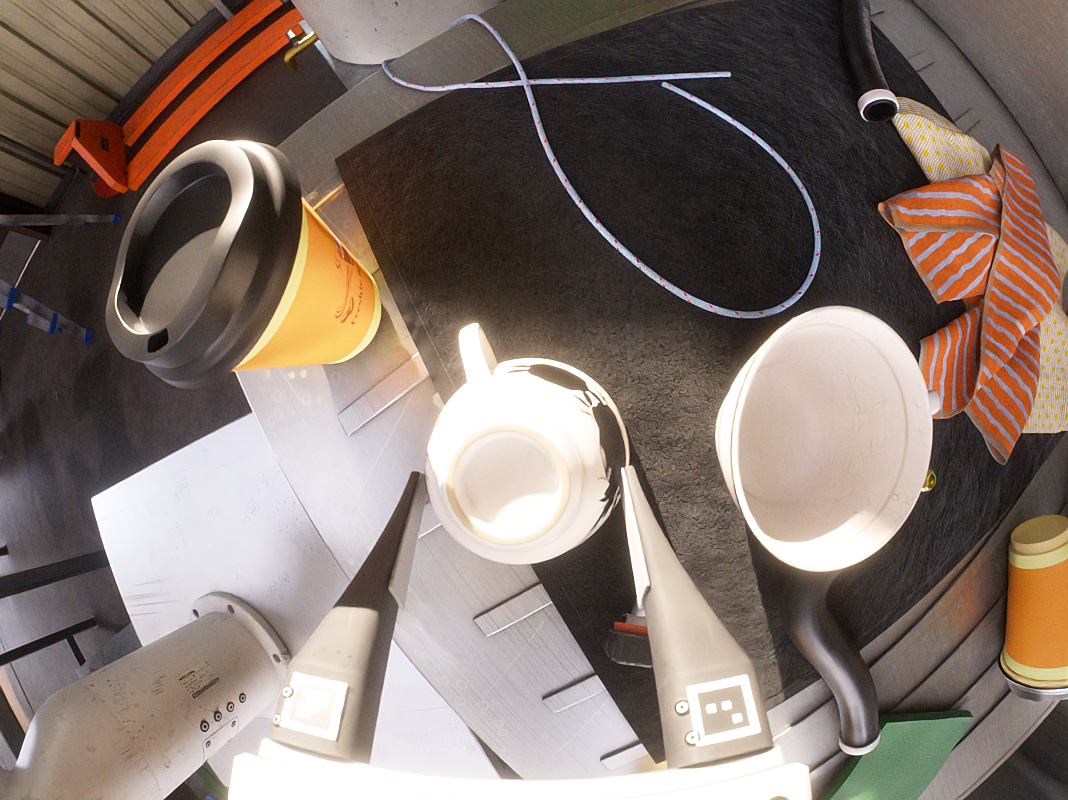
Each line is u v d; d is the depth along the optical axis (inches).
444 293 7.82
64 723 3.69
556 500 4.81
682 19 7.66
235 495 11.01
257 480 10.94
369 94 8.45
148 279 3.87
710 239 7.41
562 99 7.81
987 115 6.76
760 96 7.41
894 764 5.85
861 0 6.25
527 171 7.79
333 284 5.45
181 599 11.17
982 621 6.19
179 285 3.76
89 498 50.14
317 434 8.11
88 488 50.23
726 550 7.12
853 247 7.09
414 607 7.77
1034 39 4.38
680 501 7.25
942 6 6.28
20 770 2.47
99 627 49.46
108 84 46.61
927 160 6.47
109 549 11.70
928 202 6.51
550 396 5.22
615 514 7.35
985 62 6.29
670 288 7.33
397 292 7.91
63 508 51.32
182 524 11.23
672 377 7.37
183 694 6.72
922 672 6.43
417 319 7.84
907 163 6.97
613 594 7.28
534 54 8.00
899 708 6.35
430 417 7.90
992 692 5.93
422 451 7.89
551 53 7.90
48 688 52.70
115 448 49.43
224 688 8.00
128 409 49.27
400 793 2.35
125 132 50.10
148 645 7.51
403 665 10.29
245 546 10.92
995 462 6.40
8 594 18.85
